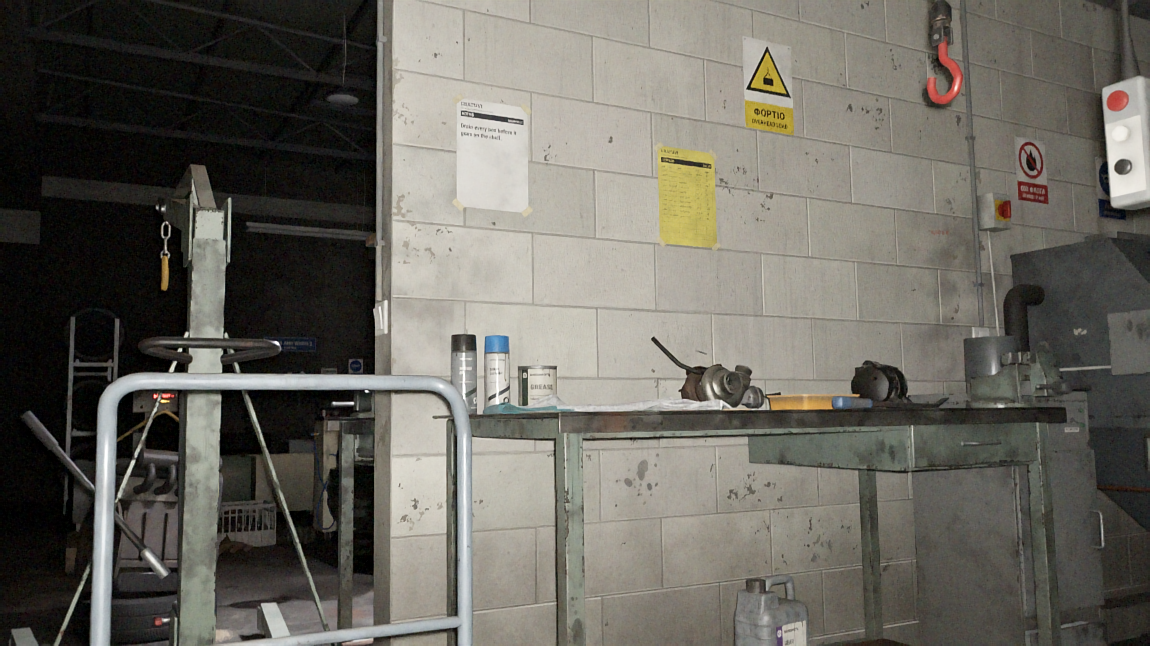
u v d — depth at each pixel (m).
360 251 13.163
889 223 3.211
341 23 8.456
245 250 12.425
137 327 11.719
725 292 2.849
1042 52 3.708
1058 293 3.231
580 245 2.623
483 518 2.410
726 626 2.735
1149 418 2.944
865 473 2.951
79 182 11.564
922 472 3.037
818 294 3.027
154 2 7.800
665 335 2.730
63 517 9.054
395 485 2.309
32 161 10.237
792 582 2.487
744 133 2.944
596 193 2.666
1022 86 3.628
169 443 9.602
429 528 2.340
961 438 2.288
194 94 10.108
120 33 8.787
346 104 8.298
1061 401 2.883
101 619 1.228
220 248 2.378
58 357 11.277
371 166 12.965
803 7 3.115
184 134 9.977
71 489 8.813
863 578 2.944
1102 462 3.205
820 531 2.937
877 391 2.635
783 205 2.992
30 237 11.257
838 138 3.136
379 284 2.406
